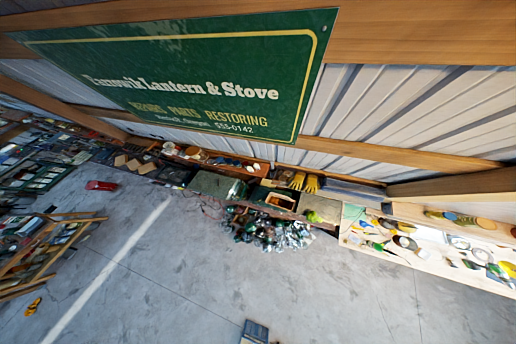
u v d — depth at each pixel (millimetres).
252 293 1932
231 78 424
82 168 3600
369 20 232
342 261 2025
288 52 311
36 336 1913
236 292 1955
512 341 1505
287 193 1529
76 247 2517
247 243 2090
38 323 1987
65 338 1873
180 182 1688
